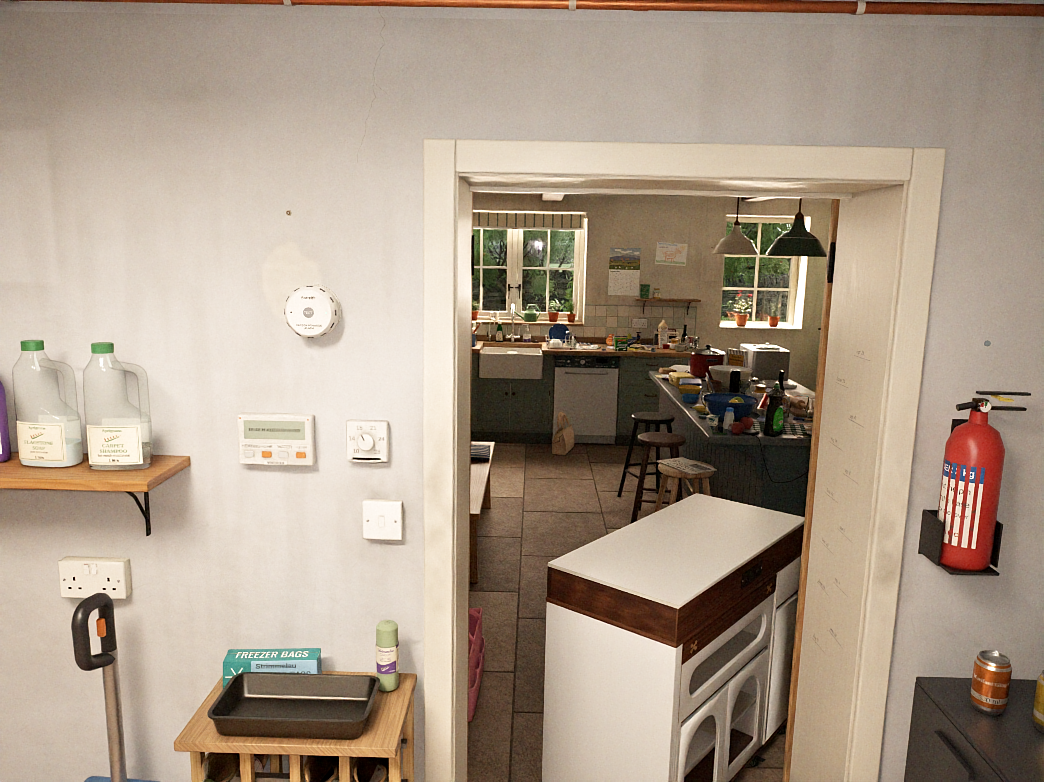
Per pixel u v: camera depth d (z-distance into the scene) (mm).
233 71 1624
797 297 8159
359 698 1708
